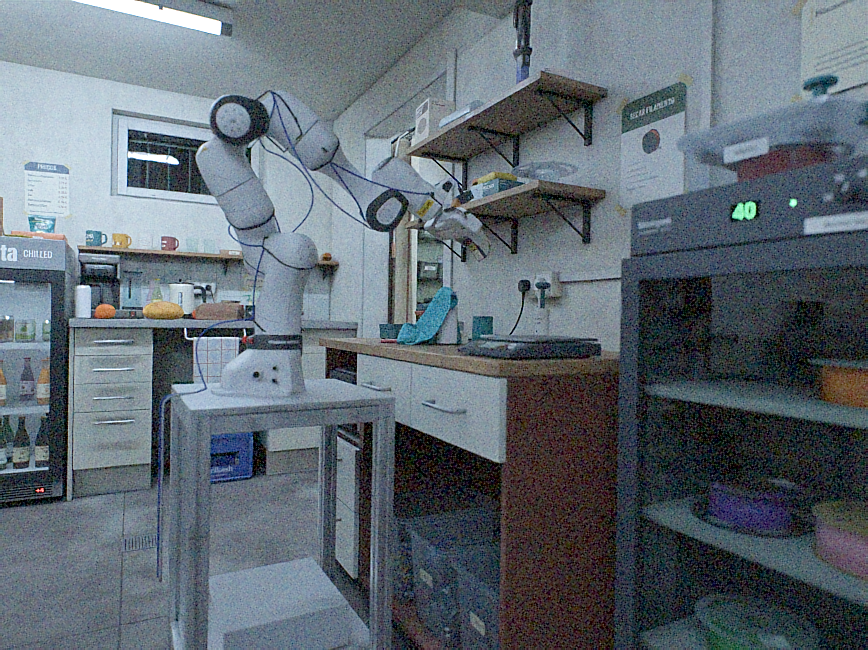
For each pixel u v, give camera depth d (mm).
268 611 1312
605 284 1678
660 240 1038
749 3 1296
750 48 1292
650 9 1545
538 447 1160
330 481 1677
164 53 2991
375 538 1327
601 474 1242
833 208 783
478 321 1991
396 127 3285
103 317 2880
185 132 3618
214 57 3028
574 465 1205
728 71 1340
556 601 1186
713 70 1368
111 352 2883
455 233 1475
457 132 2033
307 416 1235
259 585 1437
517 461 1135
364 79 3276
